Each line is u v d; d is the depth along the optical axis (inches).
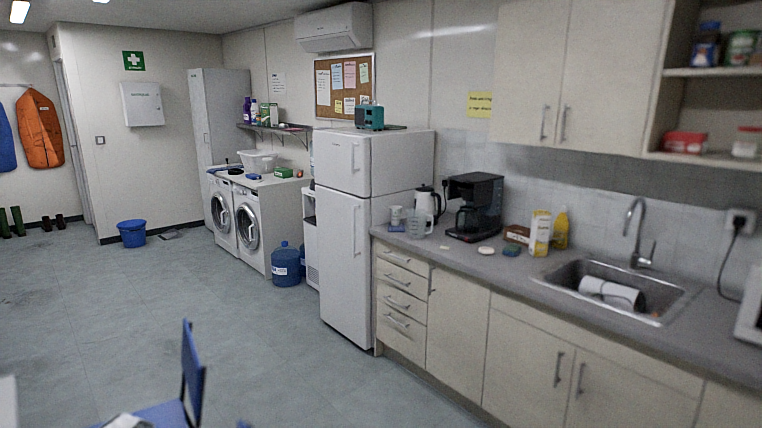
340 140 101.96
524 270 77.08
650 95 61.86
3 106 193.93
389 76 120.70
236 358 110.22
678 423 57.84
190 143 203.41
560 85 71.45
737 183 66.31
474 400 86.51
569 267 80.81
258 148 193.65
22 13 135.58
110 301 139.16
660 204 74.90
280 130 155.34
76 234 202.01
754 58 54.33
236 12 142.12
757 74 56.12
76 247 185.70
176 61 191.84
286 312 132.88
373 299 108.67
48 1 125.23
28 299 140.20
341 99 138.84
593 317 62.53
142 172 192.64
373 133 100.51
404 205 108.58
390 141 100.69
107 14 147.29
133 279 155.13
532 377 74.65
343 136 100.75
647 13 60.26
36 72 198.80
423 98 112.53
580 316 64.05
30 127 198.49
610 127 66.74
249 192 153.25
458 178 89.63
